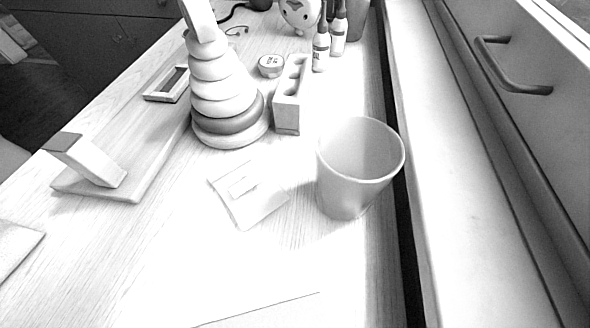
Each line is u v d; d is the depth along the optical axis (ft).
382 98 1.285
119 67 3.956
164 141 1.037
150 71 1.490
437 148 0.799
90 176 0.821
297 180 0.969
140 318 0.686
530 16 0.768
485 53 0.784
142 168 0.947
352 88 1.345
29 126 4.713
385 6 1.574
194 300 0.711
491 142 0.810
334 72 1.447
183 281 0.744
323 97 1.299
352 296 0.710
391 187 0.941
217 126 0.975
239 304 0.703
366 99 1.282
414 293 0.926
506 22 0.874
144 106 1.187
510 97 0.809
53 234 0.846
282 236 0.827
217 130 0.986
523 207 0.660
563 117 0.619
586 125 0.562
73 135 0.729
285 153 1.058
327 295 0.713
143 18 3.161
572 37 0.666
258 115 1.042
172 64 1.348
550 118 0.655
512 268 0.566
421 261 0.617
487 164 0.755
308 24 1.610
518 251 0.589
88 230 0.852
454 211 0.658
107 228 0.856
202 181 0.974
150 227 0.855
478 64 1.007
